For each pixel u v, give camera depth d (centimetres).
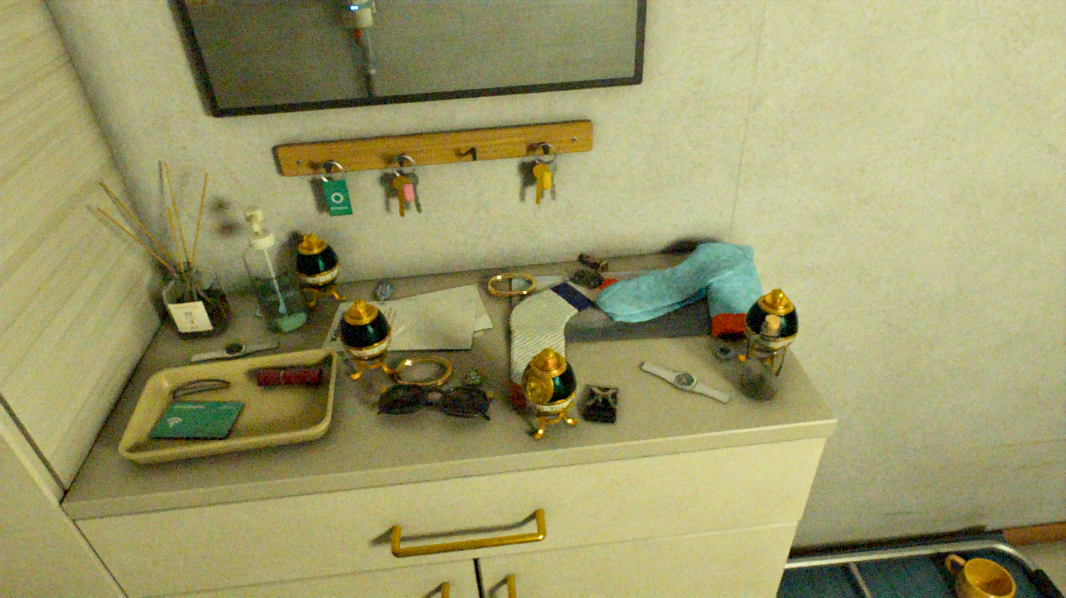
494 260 98.0
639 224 97.0
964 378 123.0
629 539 80.5
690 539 81.8
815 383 119.8
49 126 71.4
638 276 94.5
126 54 76.9
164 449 69.1
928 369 120.7
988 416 130.0
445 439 71.8
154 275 90.9
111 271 80.6
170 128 82.3
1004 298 112.5
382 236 93.9
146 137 82.6
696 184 94.1
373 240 94.1
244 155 85.2
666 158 91.4
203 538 72.5
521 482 72.4
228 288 96.2
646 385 77.1
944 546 139.7
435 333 86.2
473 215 93.4
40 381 66.2
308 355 80.9
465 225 94.2
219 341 87.4
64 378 69.9
